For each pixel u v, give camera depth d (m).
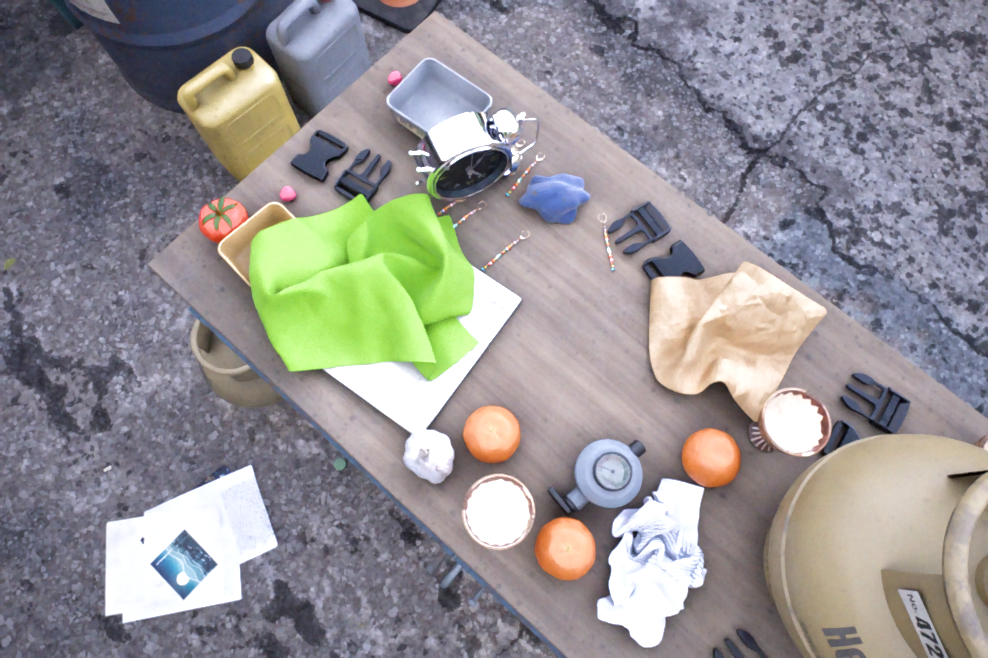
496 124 0.786
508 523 0.700
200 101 1.654
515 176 0.869
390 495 0.795
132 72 1.857
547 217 0.840
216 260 0.822
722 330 0.772
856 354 0.806
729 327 0.765
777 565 0.621
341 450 0.810
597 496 0.704
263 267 0.750
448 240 0.823
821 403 0.709
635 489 0.710
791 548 0.599
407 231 0.810
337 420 0.765
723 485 0.725
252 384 1.534
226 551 1.610
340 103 0.897
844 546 0.553
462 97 0.894
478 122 0.764
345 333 0.779
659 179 0.873
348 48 1.831
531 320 0.809
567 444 0.764
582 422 0.772
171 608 1.568
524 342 0.800
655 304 0.804
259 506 1.643
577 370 0.791
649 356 0.799
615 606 0.703
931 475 0.558
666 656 0.698
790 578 0.595
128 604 1.570
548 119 0.897
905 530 0.537
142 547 1.606
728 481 0.718
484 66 0.921
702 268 0.824
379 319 0.774
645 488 0.751
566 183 0.839
